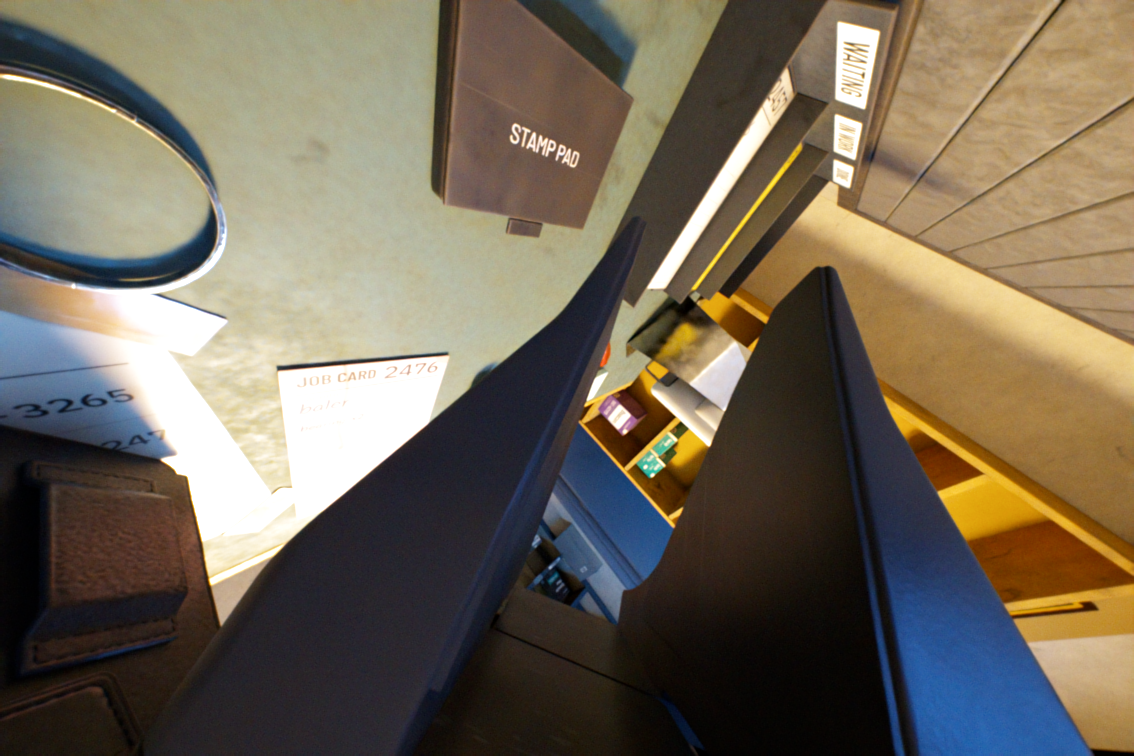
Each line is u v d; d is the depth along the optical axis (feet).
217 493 0.633
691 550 0.212
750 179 0.955
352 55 0.340
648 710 0.179
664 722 0.172
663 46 0.578
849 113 0.794
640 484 4.968
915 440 3.226
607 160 0.620
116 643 0.328
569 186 0.604
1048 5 0.590
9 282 0.298
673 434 4.420
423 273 0.586
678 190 0.750
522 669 0.171
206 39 0.278
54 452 0.389
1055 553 2.547
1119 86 0.651
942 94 0.929
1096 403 2.480
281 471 0.708
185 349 0.426
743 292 3.682
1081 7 0.565
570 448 9.546
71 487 0.362
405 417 0.865
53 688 0.275
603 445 5.266
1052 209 1.152
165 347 0.411
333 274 0.485
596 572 7.957
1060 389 2.575
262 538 0.836
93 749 0.274
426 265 0.579
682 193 0.746
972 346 2.829
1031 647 3.082
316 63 0.328
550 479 0.176
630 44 0.534
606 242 0.905
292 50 0.312
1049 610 2.821
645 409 5.477
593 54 0.506
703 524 0.205
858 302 3.267
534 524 0.194
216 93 0.301
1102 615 2.714
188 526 0.480
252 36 0.292
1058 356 2.540
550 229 0.721
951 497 3.157
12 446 0.358
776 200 1.223
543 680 0.168
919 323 3.012
